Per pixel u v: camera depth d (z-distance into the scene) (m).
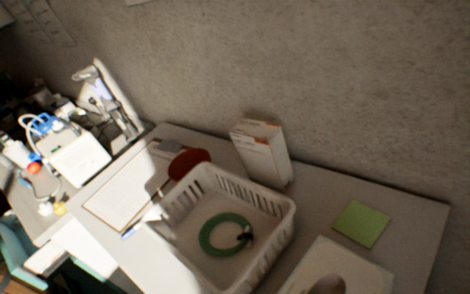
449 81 0.366
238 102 0.696
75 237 1.027
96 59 1.080
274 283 0.480
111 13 0.778
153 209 0.584
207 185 0.673
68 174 1.011
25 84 2.595
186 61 0.713
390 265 0.443
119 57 0.940
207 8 0.544
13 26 1.490
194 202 0.656
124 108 1.275
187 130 0.945
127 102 1.195
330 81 0.484
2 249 1.002
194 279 0.533
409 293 0.408
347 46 0.421
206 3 0.537
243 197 0.648
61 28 1.080
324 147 0.612
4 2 1.302
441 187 0.490
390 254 0.455
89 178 1.070
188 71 0.739
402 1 0.338
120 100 1.234
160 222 0.603
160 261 0.588
